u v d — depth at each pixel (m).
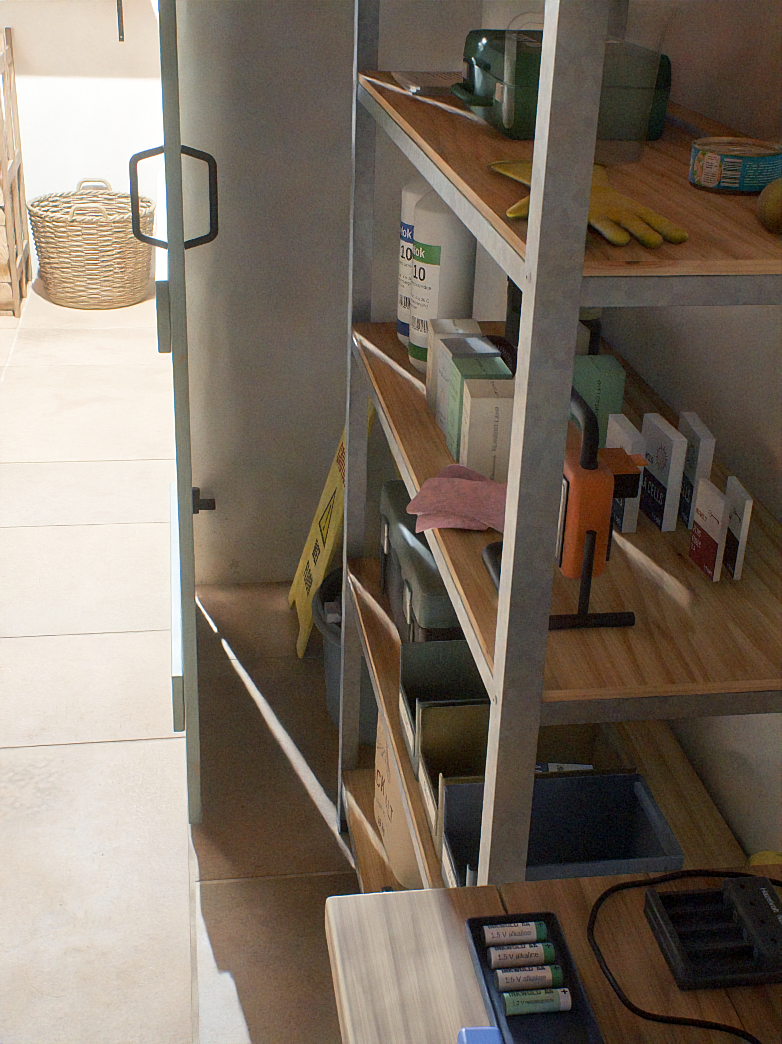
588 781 1.571
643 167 1.371
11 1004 2.137
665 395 1.893
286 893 2.387
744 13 1.599
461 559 1.407
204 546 3.366
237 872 2.433
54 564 3.486
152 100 5.663
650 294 1.038
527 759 1.206
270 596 3.370
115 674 3.018
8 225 5.225
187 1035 2.091
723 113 1.667
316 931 2.304
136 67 5.599
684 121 1.563
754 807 1.642
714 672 1.220
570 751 1.747
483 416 1.537
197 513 3.271
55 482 3.953
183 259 2.079
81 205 5.274
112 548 3.580
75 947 2.252
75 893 2.370
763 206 1.109
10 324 5.300
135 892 2.376
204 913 2.335
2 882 2.390
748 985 1.012
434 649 1.841
